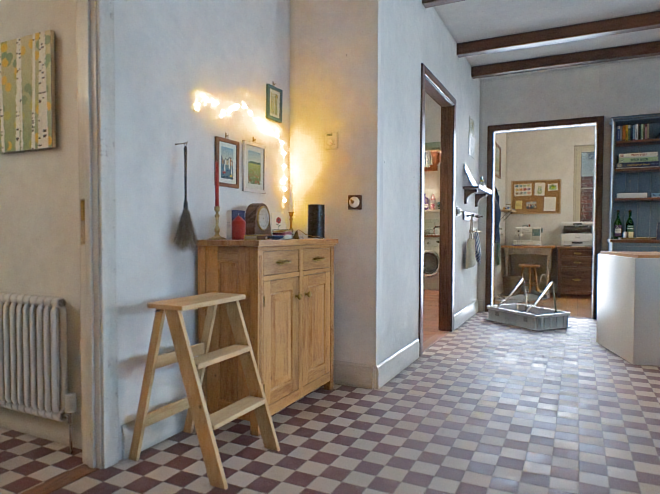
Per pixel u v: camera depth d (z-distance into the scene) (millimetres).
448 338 4493
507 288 7506
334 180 3112
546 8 4071
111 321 2003
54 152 2217
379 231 3036
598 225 5468
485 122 5972
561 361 3696
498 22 4344
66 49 2164
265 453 2137
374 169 2994
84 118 1953
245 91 2804
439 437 2312
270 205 3053
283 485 1867
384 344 3152
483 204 6009
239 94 2755
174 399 2349
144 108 2156
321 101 3136
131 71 2090
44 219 2260
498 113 5905
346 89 3059
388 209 3174
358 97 3026
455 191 4898
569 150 7832
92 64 1942
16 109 2275
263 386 2349
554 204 7935
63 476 1921
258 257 2290
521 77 5783
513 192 8199
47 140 2187
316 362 2838
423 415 2589
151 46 2185
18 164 2331
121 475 1940
